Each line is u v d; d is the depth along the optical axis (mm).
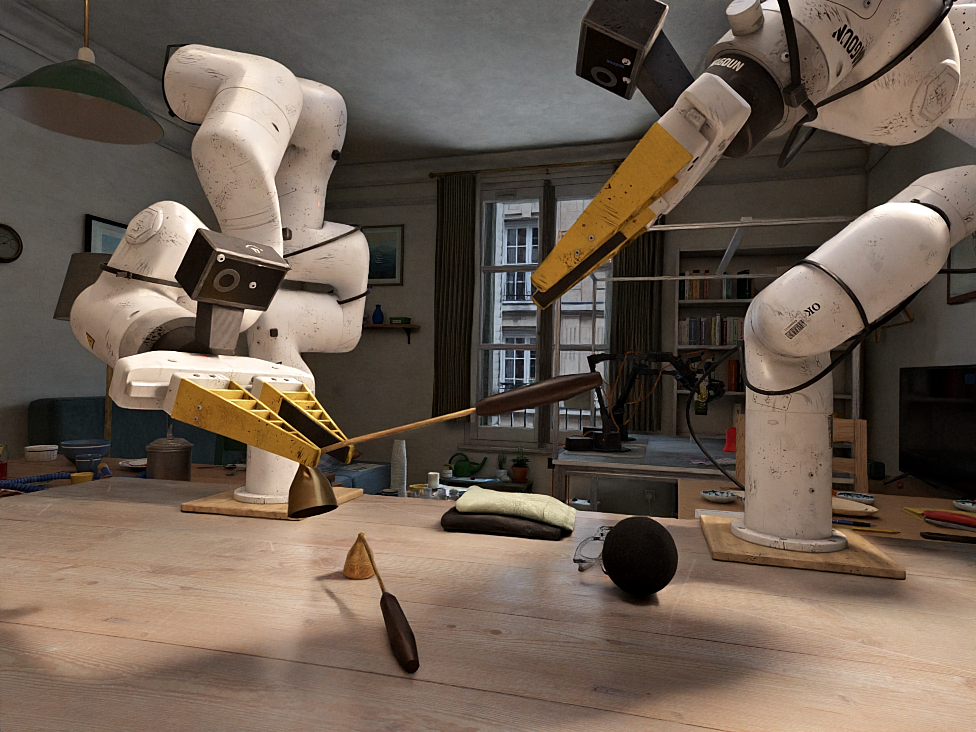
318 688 401
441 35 2864
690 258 4037
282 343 902
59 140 3006
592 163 4145
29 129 2875
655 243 4019
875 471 2686
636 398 3971
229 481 1797
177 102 703
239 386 453
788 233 3899
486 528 782
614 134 3974
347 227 949
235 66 694
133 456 3141
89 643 464
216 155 646
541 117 3734
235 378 483
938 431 2237
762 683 423
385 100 3554
